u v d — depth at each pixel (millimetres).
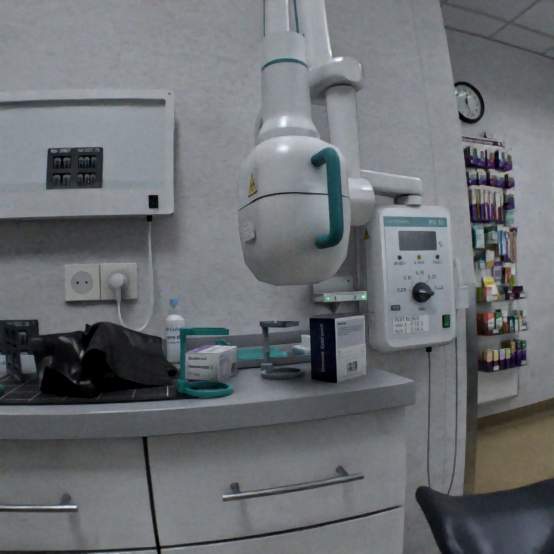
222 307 993
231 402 544
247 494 522
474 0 2375
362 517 603
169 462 535
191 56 1006
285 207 490
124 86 959
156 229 964
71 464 501
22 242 882
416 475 1103
